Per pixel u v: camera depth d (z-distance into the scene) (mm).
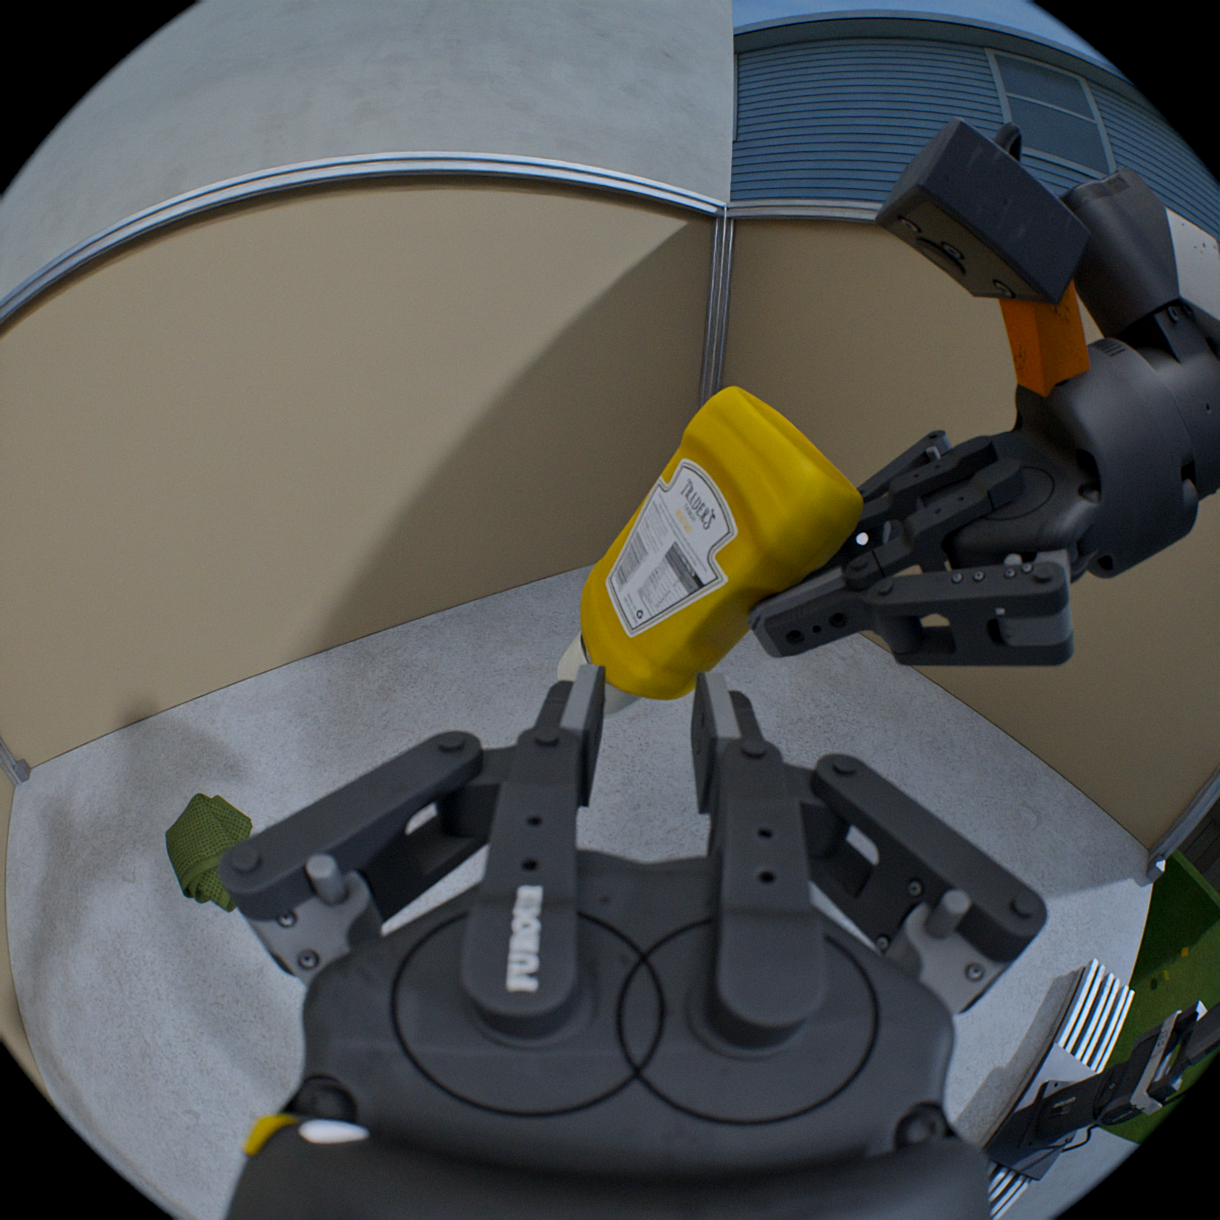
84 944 183
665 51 433
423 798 80
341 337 470
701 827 472
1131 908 270
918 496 147
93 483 325
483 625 738
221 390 404
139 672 463
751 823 68
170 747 461
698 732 125
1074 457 92
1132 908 269
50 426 238
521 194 484
